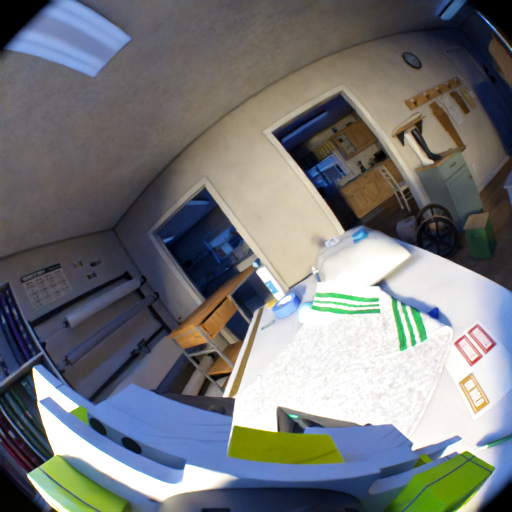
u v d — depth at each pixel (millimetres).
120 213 2474
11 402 378
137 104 1133
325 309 621
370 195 5025
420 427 171
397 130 1748
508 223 1032
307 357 516
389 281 559
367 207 5164
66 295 1532
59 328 1160
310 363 486
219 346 2829
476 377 158
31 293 1139
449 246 1513
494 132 1430
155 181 2408
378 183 4905
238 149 2198
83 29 244
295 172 2181
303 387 421
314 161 5499
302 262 2399
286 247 2385
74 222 1732
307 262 2391
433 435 144
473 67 1141
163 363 1880
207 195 4686
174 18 571
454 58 1244
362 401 288
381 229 3542
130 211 2552
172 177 2369
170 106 1417
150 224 2551
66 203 1395
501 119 1319
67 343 1289
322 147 5369
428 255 503
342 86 1822
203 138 2211
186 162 2305
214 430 55
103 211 2085
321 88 1882
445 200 1675
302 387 423
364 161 5325
